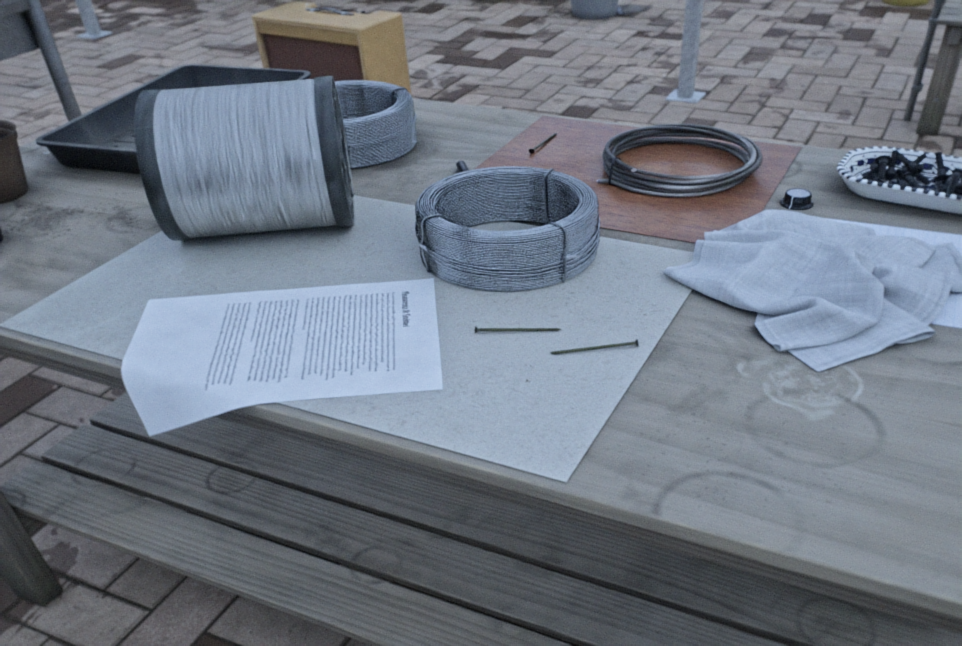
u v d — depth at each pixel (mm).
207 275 1026
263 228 1060
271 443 1553
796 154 1244
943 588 622
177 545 1364
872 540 660
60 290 1011
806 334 870
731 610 1224
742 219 1089
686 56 3439
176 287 1006
